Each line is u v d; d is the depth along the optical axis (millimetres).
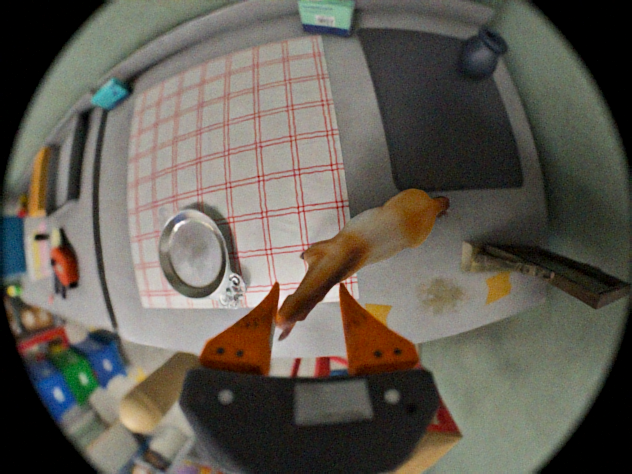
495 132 264
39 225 372
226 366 94
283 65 283
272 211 299
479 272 284
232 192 302
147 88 303
